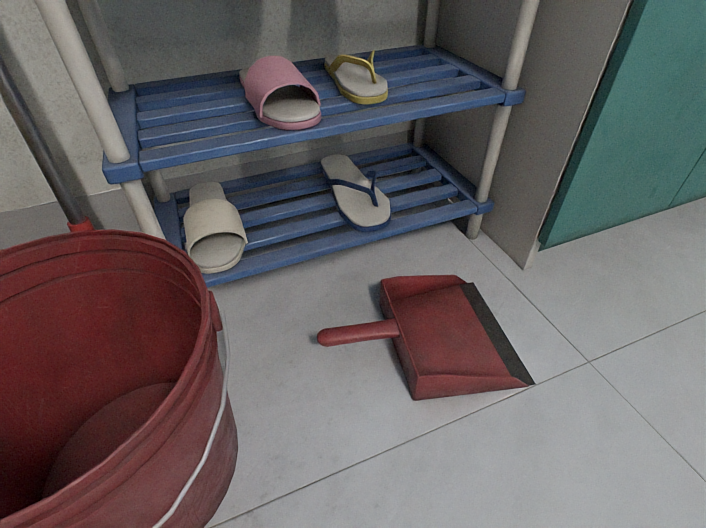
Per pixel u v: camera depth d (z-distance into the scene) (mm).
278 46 717
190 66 684
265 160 844
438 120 876
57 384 492
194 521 420
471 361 603
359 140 902
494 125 657
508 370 591
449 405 557
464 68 686
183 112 565
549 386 576
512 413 547
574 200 629
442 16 770
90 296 467
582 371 593
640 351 618
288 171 843
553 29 556
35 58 600
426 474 492
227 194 860
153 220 527
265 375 594
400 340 580
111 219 797
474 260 770
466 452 510
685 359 607
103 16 599
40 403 479
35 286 436
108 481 267
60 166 704
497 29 651
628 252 783
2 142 650
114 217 797
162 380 578
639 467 495
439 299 693
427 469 496
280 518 459
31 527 248
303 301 699
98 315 485
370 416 546
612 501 468
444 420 541
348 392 573
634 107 544
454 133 834
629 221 850
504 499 471
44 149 546
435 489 479
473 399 563
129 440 263
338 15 723
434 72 675
